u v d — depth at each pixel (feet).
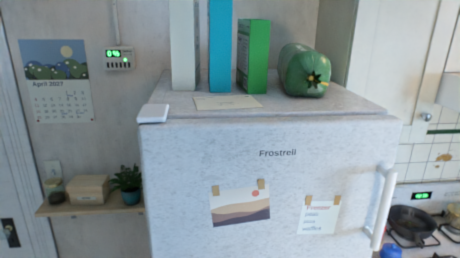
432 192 5.214
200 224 2.359
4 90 3.839
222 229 2.404
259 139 2.164
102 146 4.349
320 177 2.351
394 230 4.983
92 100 4.098
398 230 4.693
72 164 4.385
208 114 2.271
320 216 2.485
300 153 2.250
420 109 3.614
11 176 4.252
